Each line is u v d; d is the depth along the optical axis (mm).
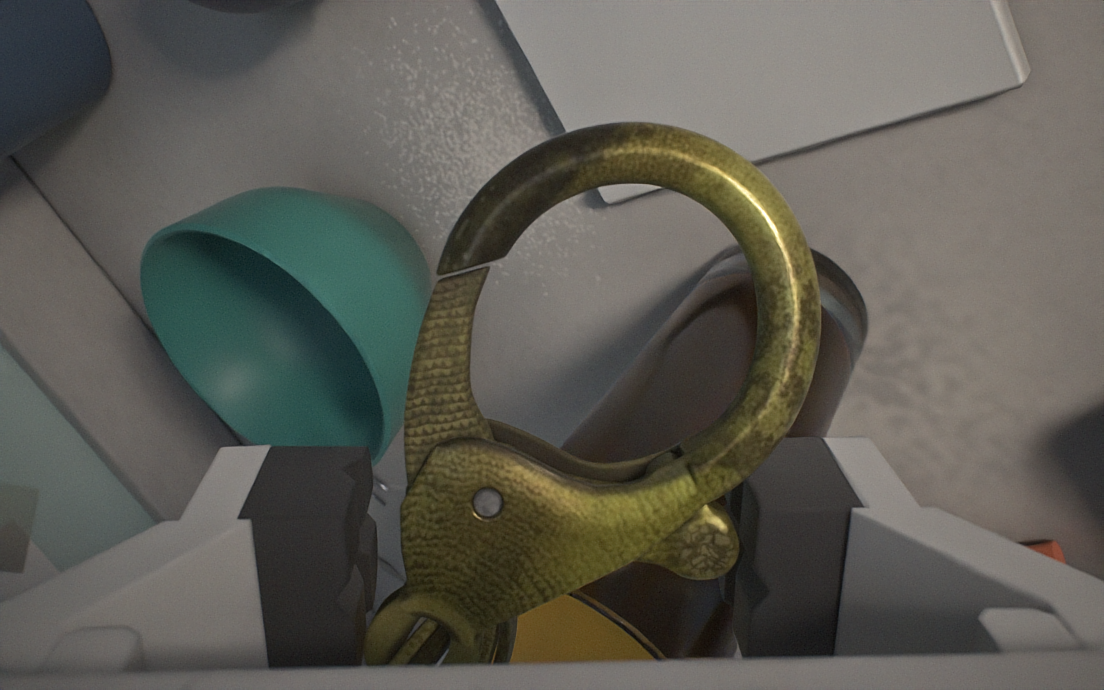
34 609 77
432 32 336
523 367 415
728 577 109
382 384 348
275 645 97
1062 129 256
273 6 305
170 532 89
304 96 384
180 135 435
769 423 93
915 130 275
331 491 97
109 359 529
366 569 107
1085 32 241
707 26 278
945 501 347
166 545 87
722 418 96
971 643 85
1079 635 74
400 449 498
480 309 407
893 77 261
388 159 382
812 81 272
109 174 479
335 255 346
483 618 98
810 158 295
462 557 96
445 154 366
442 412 96
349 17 350
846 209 300
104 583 81
